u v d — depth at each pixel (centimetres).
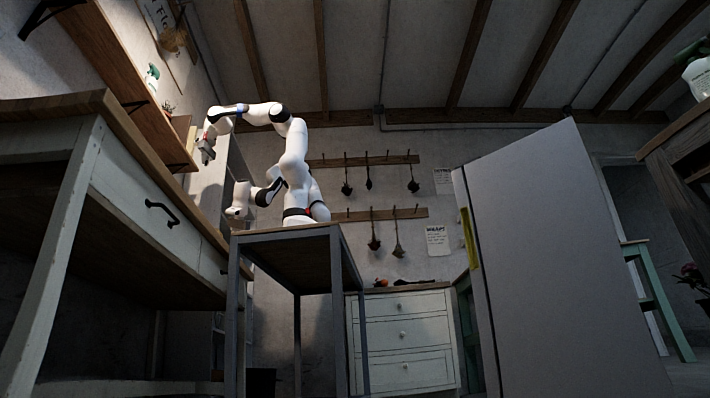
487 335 95.1
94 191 64.6
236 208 180.2
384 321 240.2
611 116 374.5
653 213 359.0
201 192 223.1
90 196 63.3
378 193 331.2
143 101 153.3
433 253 304.7
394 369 225.0
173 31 191.1
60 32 112.2
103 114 66.9
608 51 294.8
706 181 104.4
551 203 93.3
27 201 63.3
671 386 62.7
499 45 298.0
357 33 284.9
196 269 118.7
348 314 241.2
